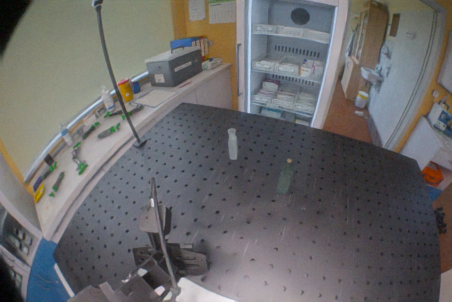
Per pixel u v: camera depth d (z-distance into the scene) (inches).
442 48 22.77
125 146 29.36
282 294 12.87
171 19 46.07
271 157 26.26
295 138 29.78
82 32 18.58
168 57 37.07
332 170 24.55
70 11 10.57
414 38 37.04
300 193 21.64
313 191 21.85
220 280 13.82
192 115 34.99
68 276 8.54
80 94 26.86
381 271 13.09
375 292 11.39
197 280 13.58
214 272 14.39
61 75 18.64
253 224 18.54
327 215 19.24
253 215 19.36
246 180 23.03
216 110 36.22
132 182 21.72
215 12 48.34
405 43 45.64
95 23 20.82
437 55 25.87
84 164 21.74
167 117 34.46
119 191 20.31
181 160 25.33
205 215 19.09
